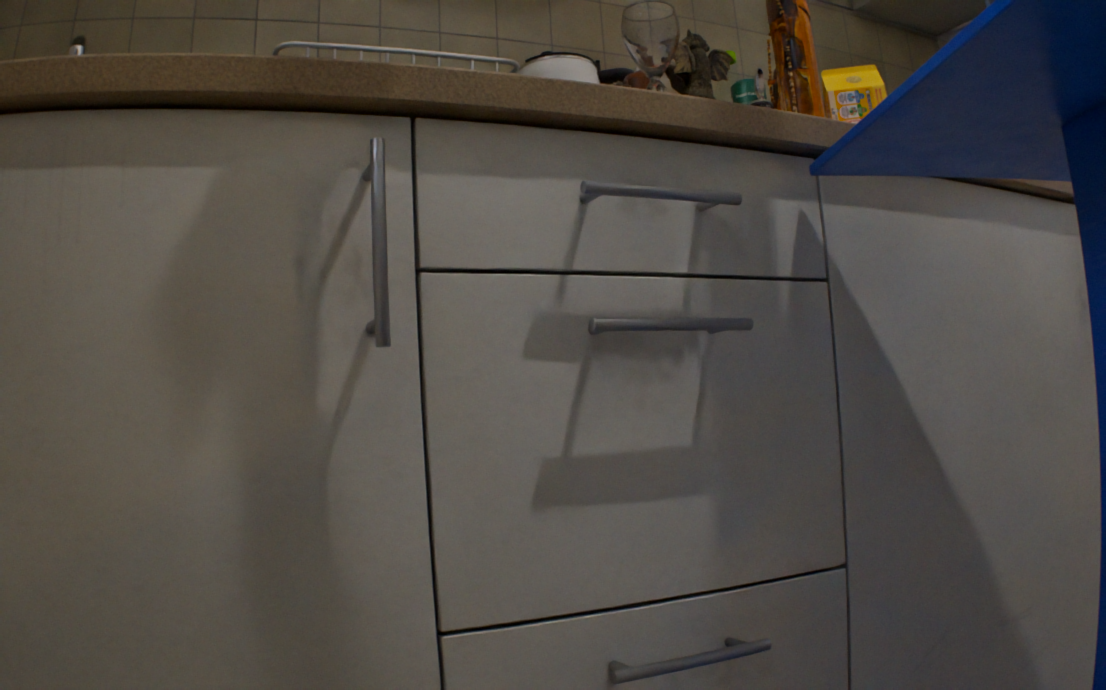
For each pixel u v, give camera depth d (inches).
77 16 45.07
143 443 25.48
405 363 29.29
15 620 23.01
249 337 27.19
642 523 32.47
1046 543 42.76
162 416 25.82
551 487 31.09
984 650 40.06
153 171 26.22
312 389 27.92
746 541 34.34
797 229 36.81
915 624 38.00
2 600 22.89
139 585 24.98
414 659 28.46
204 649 25.62
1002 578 40.92
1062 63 23.42
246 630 26.27
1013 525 41.53
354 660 27.62
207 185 26.96
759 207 36.05
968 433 40.41
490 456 30.25
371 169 27.74
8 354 23.78
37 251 24.41
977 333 41.31
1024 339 43.02
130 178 25.88
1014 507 41.65
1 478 23.35
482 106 30.44
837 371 37.12
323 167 28.64
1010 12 20.28
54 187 24.75
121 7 46.35
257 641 26.37
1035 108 27.75
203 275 26.71
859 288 38.03
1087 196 28.35
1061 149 32.51
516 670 29.92
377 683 27.86
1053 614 42.83
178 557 25.61
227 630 26.01
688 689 32.70
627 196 31.66
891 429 38.15
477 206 30.84
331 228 28.61
